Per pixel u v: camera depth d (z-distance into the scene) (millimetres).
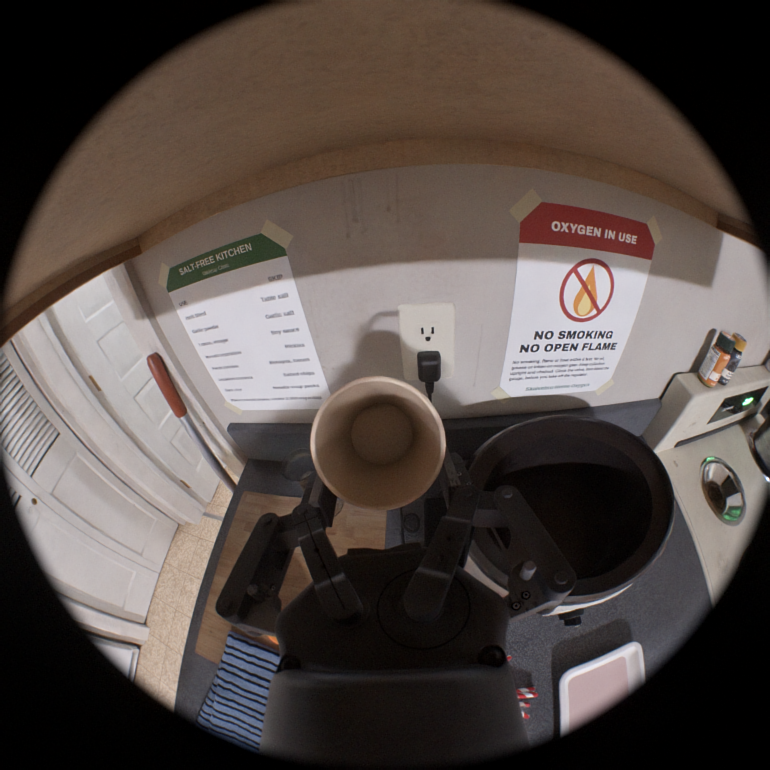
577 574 225
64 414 561
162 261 255
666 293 234
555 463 332
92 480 681
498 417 403
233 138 88
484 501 110
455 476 125
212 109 51
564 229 217
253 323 319
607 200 184
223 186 194
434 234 242
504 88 64
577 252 231
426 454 161
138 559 800
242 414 447
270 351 348
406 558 86
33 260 50
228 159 119
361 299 295
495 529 108
